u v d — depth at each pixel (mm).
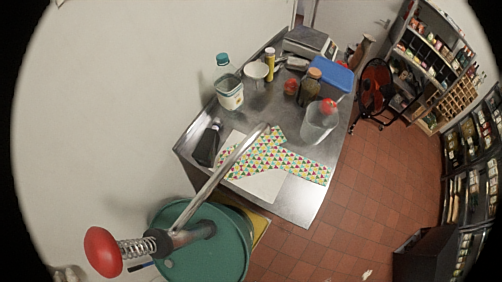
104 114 232
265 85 699
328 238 1113
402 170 1338
